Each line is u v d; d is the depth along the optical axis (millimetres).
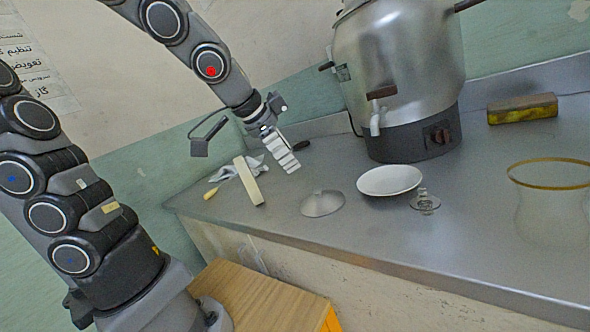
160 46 982
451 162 402
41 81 718
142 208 896
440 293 282
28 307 671
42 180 251
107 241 288
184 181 1019
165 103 982
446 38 357
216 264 609
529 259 212
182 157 1020
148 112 933
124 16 212
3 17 670
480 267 222
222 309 403
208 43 234
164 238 946
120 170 852
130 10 209
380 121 384
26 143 246
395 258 269
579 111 393
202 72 246
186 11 222
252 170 791
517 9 455
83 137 783
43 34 728
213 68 244
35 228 266
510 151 367
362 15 377
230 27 941
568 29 429
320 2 679
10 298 648
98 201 301
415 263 253
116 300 289
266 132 302
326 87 798
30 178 247
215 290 519
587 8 406
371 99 381
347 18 404
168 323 324
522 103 434
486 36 499
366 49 384
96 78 818
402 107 398
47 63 730
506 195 290
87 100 796
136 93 906
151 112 941
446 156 426
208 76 250
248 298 460
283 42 820
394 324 372
